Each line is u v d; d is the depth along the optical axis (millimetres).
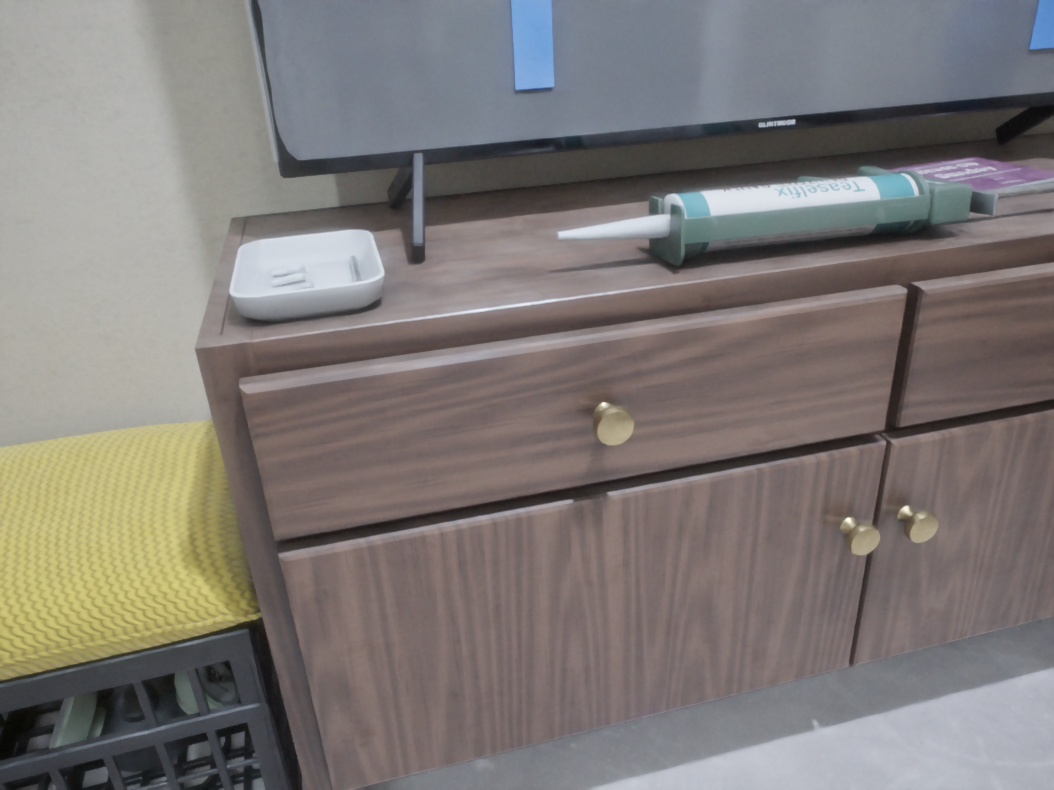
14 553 699
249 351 568
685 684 794
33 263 868
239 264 646
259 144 873
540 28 727
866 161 985
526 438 630
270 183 893
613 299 622
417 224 700
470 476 632
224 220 897
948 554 809
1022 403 747
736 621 774
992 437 755
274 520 606
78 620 664
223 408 581
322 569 634
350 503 615
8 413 927
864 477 736
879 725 932
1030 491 800
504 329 610
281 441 580
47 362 914
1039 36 853
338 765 726
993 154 988
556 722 772
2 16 771
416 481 621
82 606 666
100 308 904
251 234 815
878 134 1051
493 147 766
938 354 697
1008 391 736
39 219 851
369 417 589
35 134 818
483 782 889
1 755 923
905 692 972
